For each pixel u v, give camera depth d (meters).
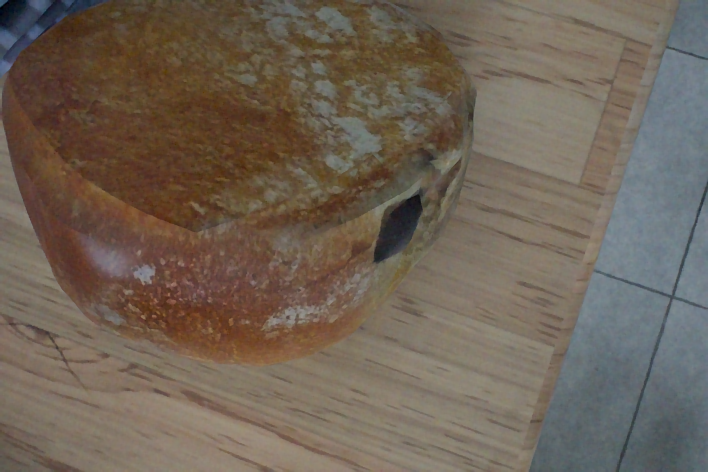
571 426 1.082
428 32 0.181
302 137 0.148
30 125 0.150
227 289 0.135
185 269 0.133
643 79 0.216
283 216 0.134
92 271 0.139
